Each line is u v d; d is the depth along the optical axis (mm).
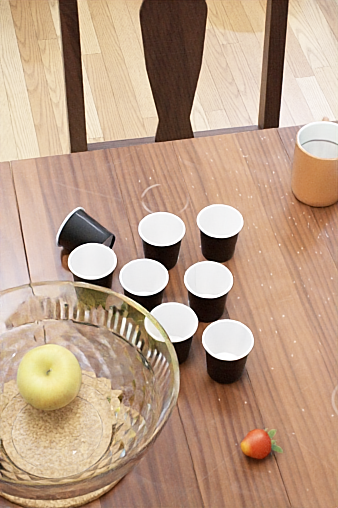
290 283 1435
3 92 2912
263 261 1462
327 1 3253
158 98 1970
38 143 2773
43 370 1223
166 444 1256
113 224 1503
